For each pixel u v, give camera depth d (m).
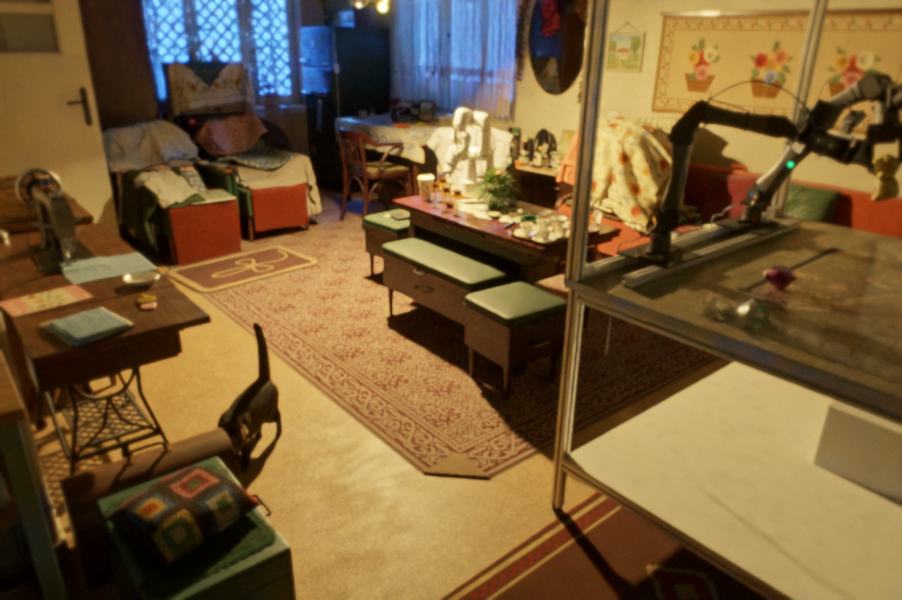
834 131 3.711
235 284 4.209
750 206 2.382
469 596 1.898
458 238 3.553
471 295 2.970
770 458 2.165
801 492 2.004
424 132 5.322
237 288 4.160
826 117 1.708
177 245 4.485
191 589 1.474
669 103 4.449
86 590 1.905
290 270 4.479
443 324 3.685
